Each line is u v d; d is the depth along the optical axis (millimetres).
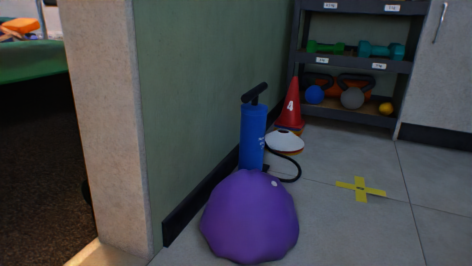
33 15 3718
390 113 1386
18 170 981
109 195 628
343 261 682
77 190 892
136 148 549
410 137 1366
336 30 1645
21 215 776
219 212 670
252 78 1105
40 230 729
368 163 1148
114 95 525
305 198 909
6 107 1548
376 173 1077
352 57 1316
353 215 842
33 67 1445
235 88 958
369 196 936
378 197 933
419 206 899
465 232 797
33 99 1695
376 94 1681
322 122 1563
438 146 1337
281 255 658
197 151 779
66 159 1065
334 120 1602
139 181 577
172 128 642
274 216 648
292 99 1356
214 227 666
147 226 623
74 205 825
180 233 743
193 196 780
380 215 848
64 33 519
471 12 1093
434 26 1149
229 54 862
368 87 1426
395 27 1536
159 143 606
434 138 1330
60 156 1083
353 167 1111
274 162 1119
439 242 756
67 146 1161
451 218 851
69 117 1456
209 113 806
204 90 753
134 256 667
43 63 1550
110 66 505
